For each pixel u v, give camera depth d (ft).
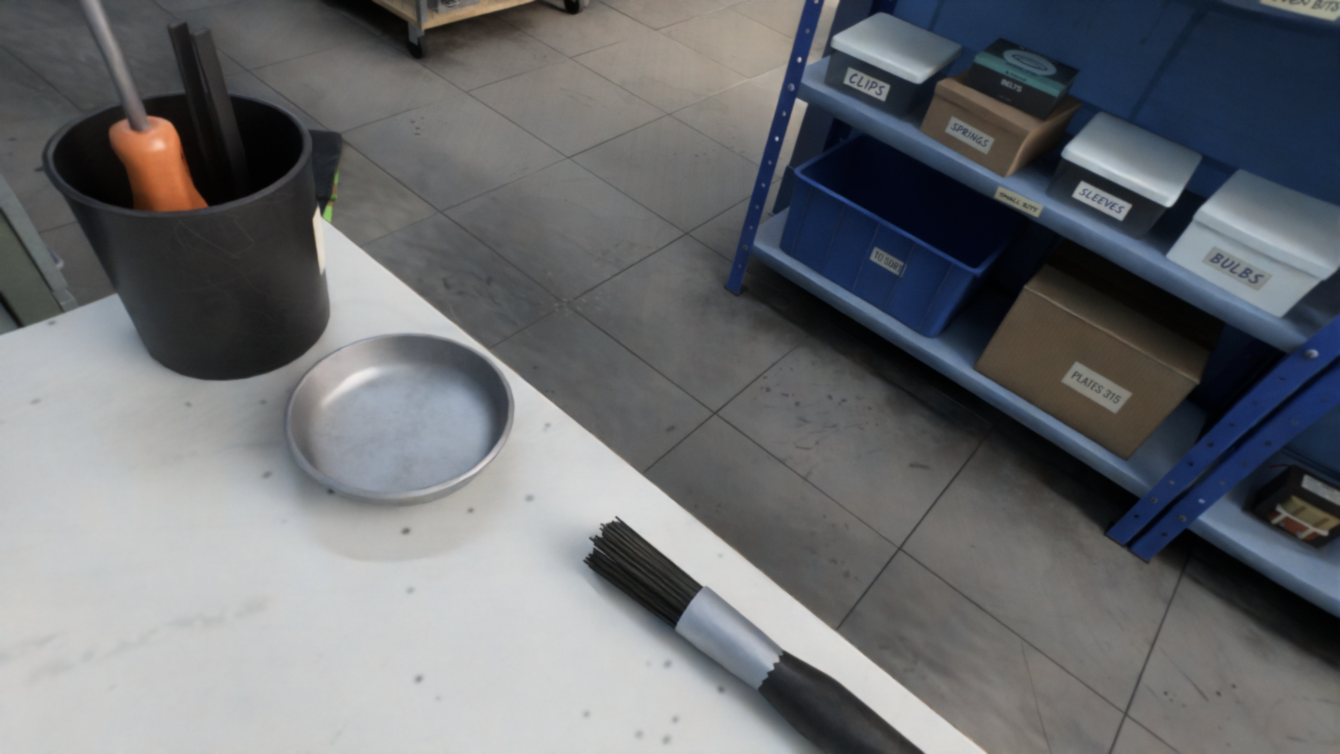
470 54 7.570
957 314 5.055
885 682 0.893
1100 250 3.870
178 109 1.008
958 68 4.900
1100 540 4.592
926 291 4.722
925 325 4.855
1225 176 4.253
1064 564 4.431
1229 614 4.364
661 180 6.556
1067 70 4.061
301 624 0.836
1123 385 4.206
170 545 0.873
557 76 7.526
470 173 6.189
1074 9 4.331
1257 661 4.183
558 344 5.024
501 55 7.652
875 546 4.318
